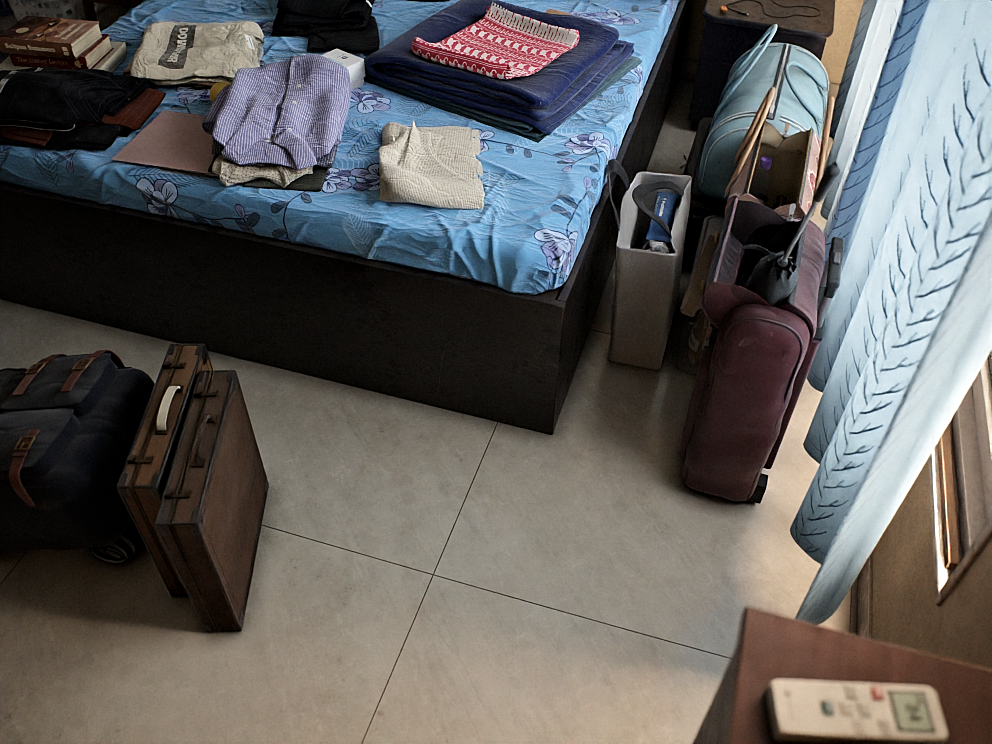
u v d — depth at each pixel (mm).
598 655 1648
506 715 1561
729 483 1841
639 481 1950
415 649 1650
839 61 3146
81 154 1948
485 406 2039
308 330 2044
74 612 1686
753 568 1792
